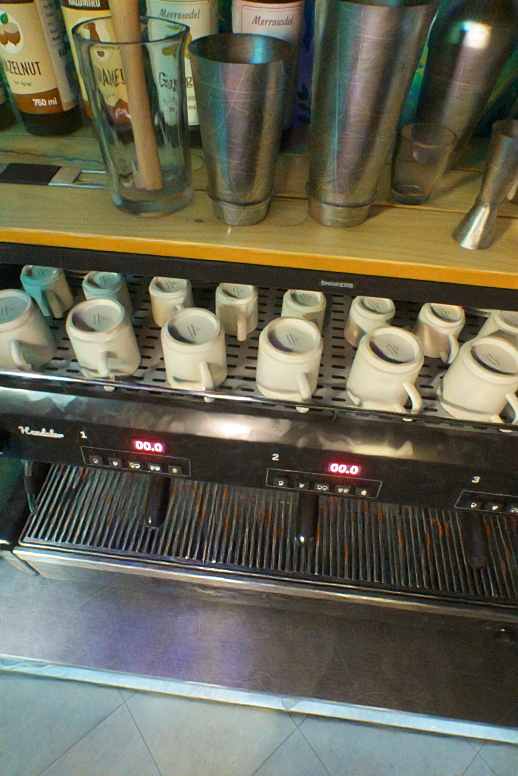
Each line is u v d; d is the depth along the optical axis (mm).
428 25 318
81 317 497
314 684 757
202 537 754
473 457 476
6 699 1416
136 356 532
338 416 505
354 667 775
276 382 490
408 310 626
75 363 544
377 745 1374
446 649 797
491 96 573
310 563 686
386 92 340
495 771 1344
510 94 569
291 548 747
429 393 531
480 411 487
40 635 790
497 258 418
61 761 1326
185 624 809
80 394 493
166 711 1410
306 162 533
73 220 437
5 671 1464
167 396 516
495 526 733
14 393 497
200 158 532
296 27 451
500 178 378
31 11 462
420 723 1259
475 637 811
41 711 1400
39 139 554
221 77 329
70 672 1309
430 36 453
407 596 656
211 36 367
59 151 534
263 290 643
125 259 439
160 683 1299
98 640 788
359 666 776
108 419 496
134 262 441
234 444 495
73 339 481
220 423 487
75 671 1311
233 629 807
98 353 484
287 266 425
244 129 359
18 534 696
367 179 401
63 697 1425
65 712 1400
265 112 353
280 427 484
